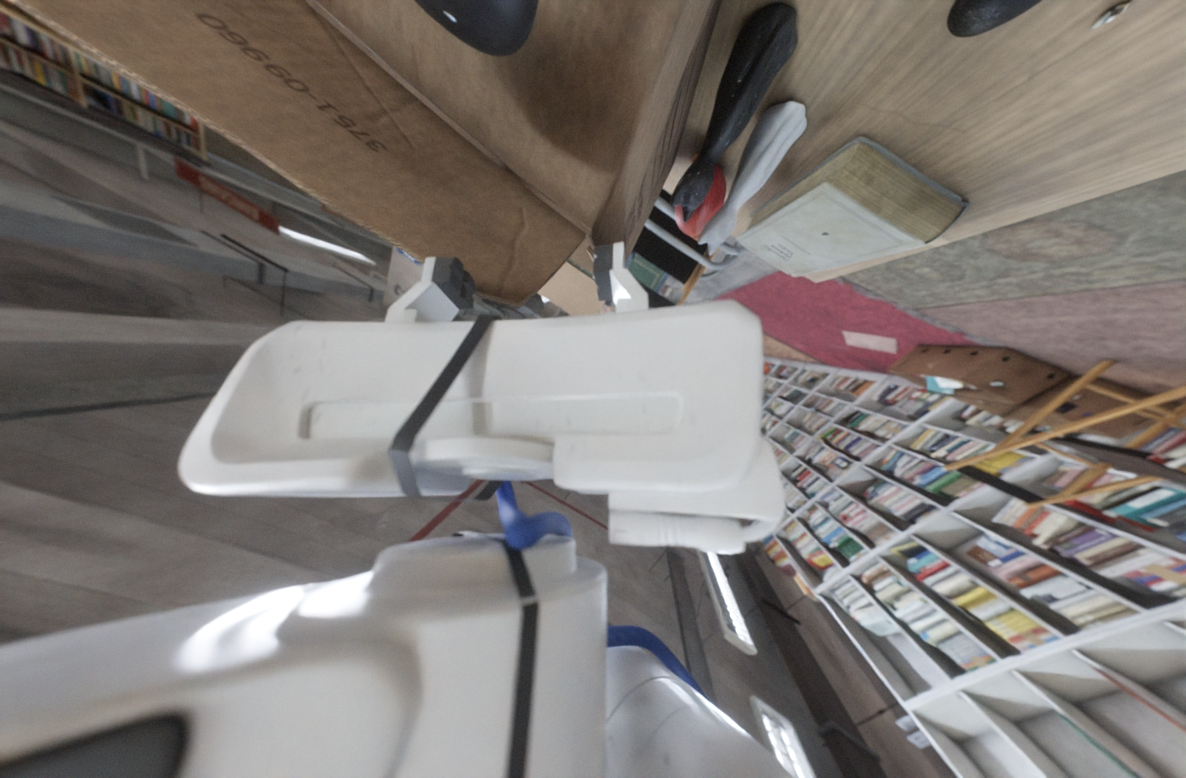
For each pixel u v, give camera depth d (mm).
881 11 253
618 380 102
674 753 111
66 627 1569
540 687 67
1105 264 1469
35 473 2017
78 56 5122
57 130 5390
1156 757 2030
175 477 2195
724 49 322
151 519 1989
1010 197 325
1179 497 2157
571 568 99
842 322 2969
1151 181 1167
